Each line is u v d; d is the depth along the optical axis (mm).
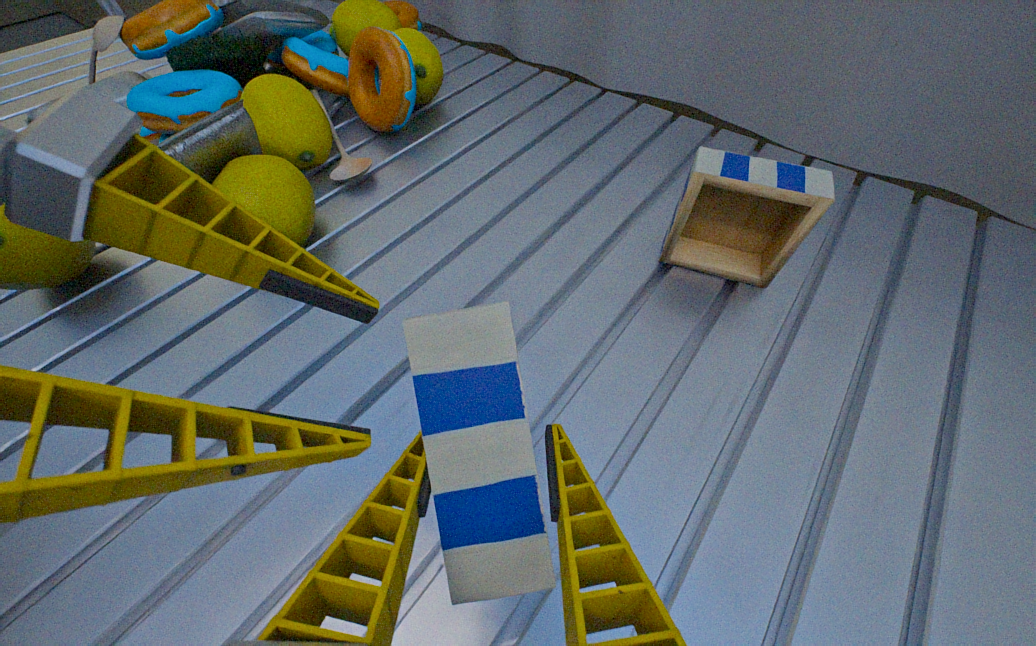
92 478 60
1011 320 287
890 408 249
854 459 231
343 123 464
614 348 278
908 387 258
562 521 101
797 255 328
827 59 358
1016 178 338
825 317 291
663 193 378
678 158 412
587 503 113
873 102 357
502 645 193
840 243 336
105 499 68
